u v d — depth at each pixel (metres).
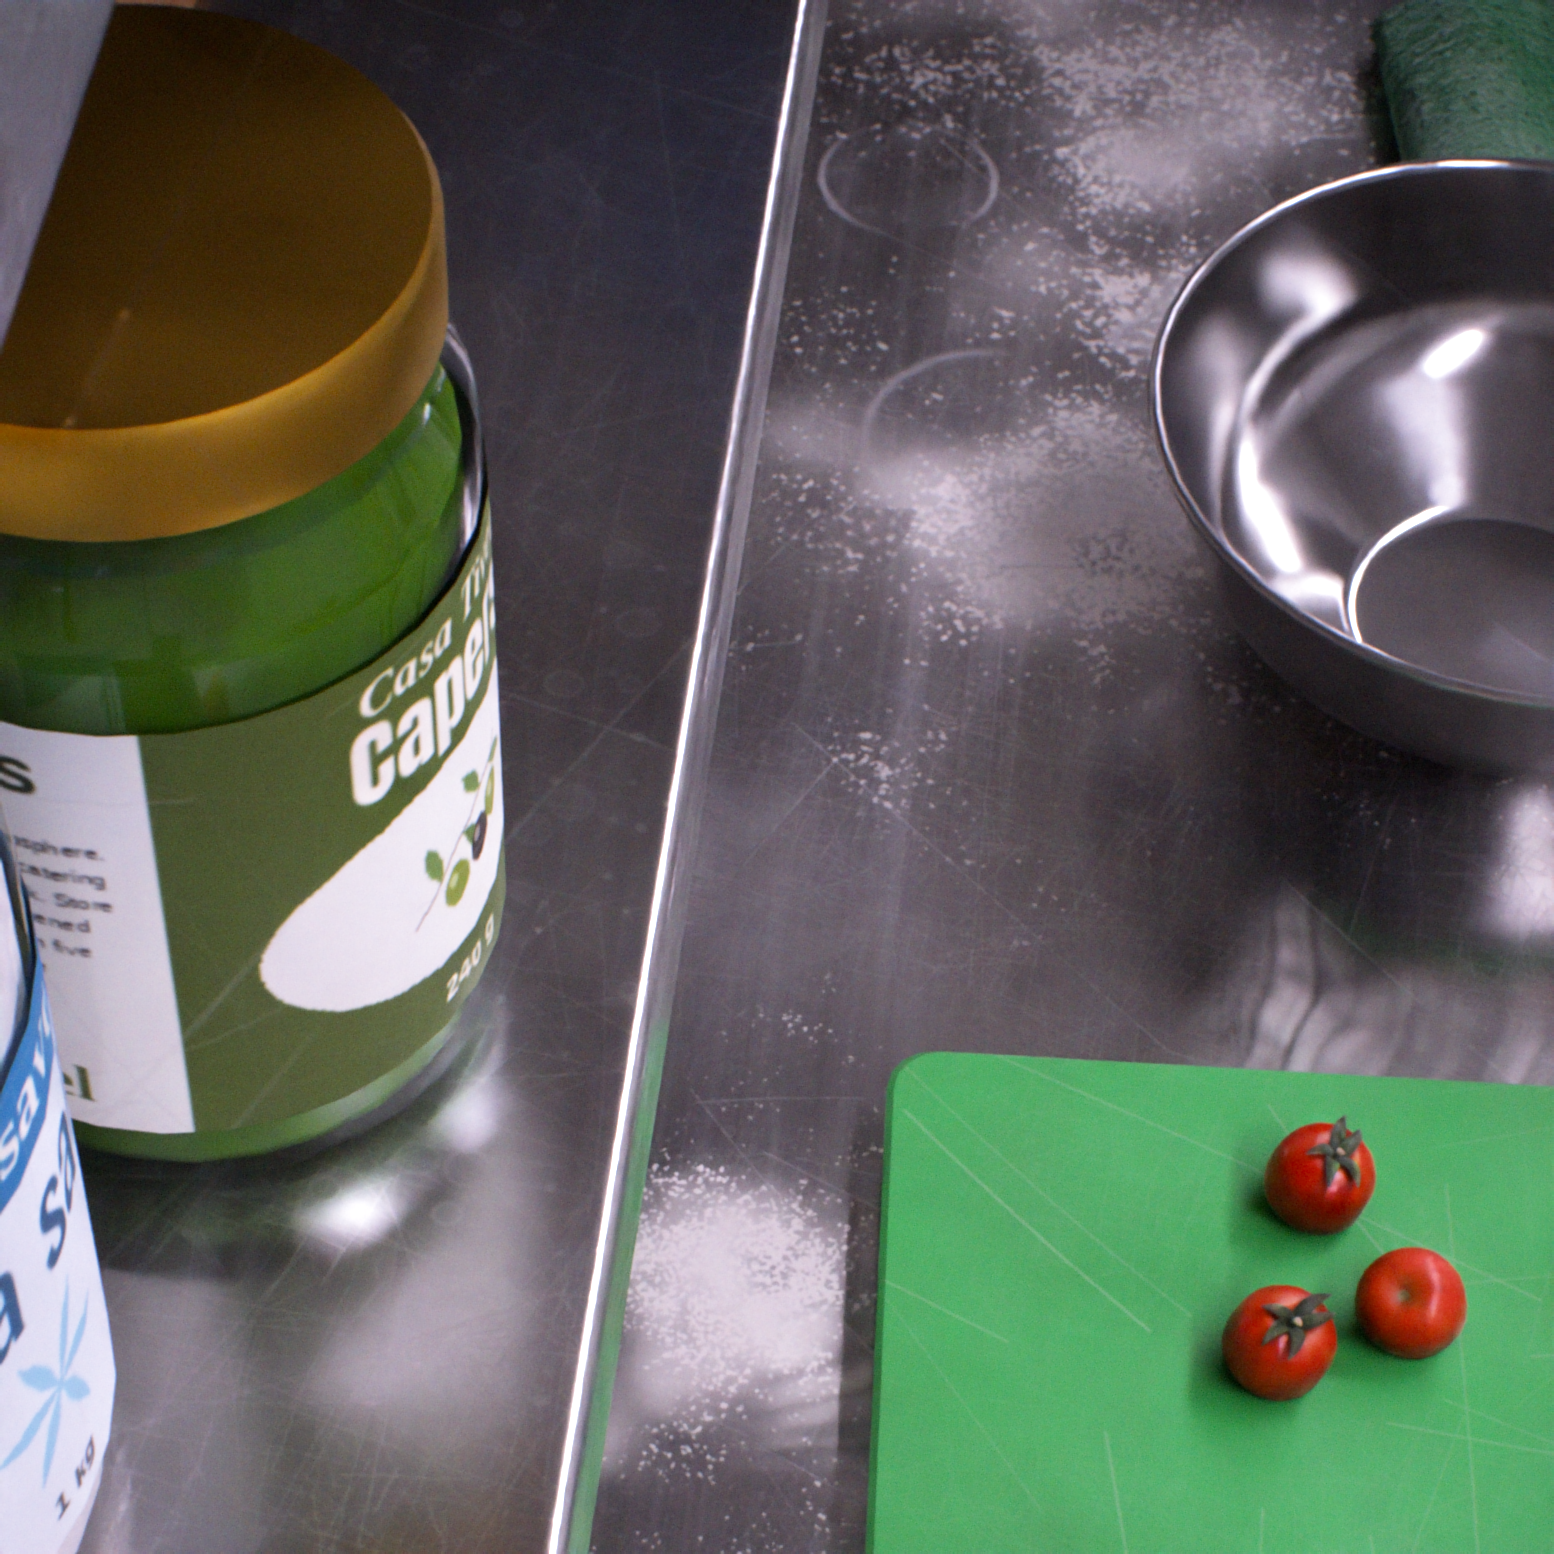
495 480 0.610
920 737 1.289
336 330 0.437
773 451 1.363
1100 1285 1.144
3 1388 0.446
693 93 0.665
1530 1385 1.129
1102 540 1.344
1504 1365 1.133
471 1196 0.531
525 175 0.651
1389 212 1.322
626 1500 1.117
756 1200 1.179
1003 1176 1.165
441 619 0.473
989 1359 1.127
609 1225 0.530
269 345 0.435
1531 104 1.437
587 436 0.616
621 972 0.555
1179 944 1.242
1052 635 1.317
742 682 1.300
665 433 0.617
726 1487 1.120
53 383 0.430
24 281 0.440
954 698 1.299
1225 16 1.511
